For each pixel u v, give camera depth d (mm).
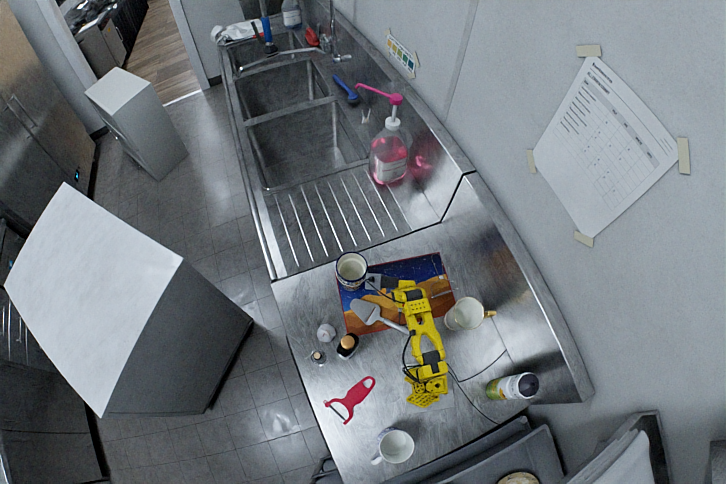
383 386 801
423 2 671
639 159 331
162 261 930
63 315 836
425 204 1040
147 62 3131
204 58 2436
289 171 1449
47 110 1492
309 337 858
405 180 1081
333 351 842
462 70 675
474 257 873
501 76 562
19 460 661
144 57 3212
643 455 303
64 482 875
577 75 381
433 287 915
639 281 393
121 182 2250
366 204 1043
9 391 814
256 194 1059
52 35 1375
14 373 902
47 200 1469
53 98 1565
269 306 1822
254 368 1668
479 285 893
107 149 2444
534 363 706
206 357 1308
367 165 1114
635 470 299
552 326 613
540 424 802
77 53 1693
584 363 575
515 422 801
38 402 996
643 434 322
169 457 1409
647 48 235
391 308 890
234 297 1843
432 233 994
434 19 671
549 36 395
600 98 359
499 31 499
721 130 174
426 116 877
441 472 741
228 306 1358
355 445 734
